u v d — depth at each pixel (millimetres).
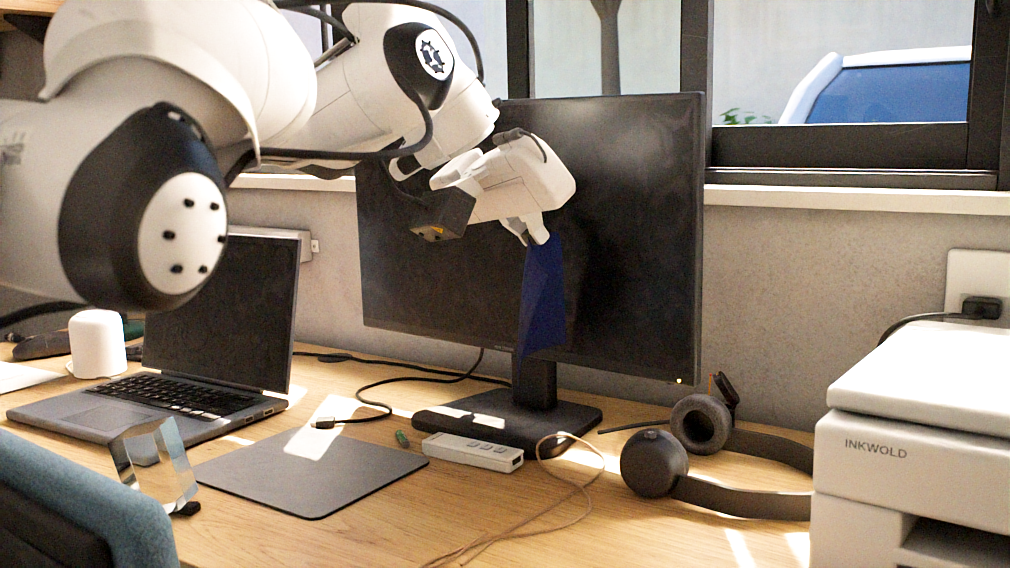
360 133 837
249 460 1057
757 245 1129
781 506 870
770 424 1159
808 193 1060
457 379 1342
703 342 1194
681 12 1181
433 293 1205
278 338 1257
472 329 1171
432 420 1152
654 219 973
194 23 544
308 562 817
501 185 953
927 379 755
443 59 850
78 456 1095
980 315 938
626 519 887
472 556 814
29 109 497
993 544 703
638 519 887
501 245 1116
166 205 466
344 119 829
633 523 878
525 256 1095
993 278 974
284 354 1249
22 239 465
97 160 459
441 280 1192
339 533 873
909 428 703
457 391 1318
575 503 927
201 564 818
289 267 1251
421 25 848
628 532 860
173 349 1373
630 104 968
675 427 1051
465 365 1440
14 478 728
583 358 1065
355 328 1572
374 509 925
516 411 1179
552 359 1096
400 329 1259
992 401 695
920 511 685
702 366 1201
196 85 545
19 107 500
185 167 479
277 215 1640
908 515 714
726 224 1148
